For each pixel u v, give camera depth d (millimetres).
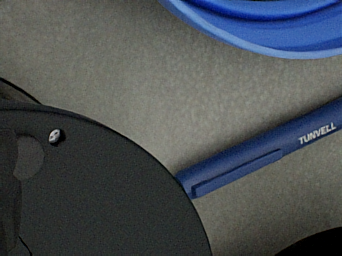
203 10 276
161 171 209
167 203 213
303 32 290
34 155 188
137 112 285
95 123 196
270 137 307
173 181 212
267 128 317
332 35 292
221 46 296
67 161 195
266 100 313
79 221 201
